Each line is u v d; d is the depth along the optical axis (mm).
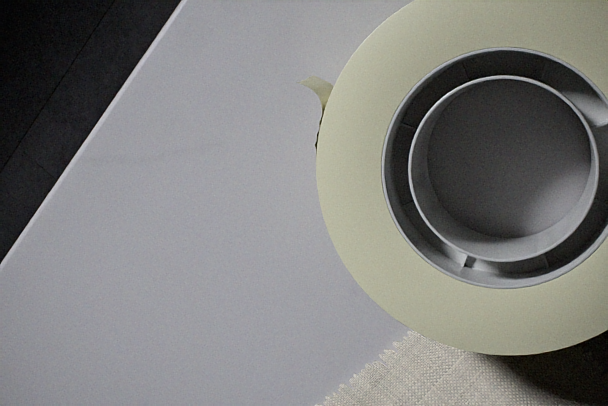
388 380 170
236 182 173
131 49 965
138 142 176
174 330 180
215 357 179
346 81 145
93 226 181
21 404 191
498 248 151
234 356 178
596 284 139
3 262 187
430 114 142
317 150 147
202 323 178
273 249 173
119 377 184
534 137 158
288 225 171
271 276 174
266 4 166
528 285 142
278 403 177
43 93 997
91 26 972
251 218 173
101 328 184
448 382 167
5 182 1023
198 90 172
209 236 175
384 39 143
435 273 145
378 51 143
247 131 171
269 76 168
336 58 165
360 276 148
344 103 145
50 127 1000
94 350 185
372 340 170
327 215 148
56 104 995
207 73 171
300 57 166
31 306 187
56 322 186
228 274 176
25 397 190
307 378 175
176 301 179
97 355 185
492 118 160
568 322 141
